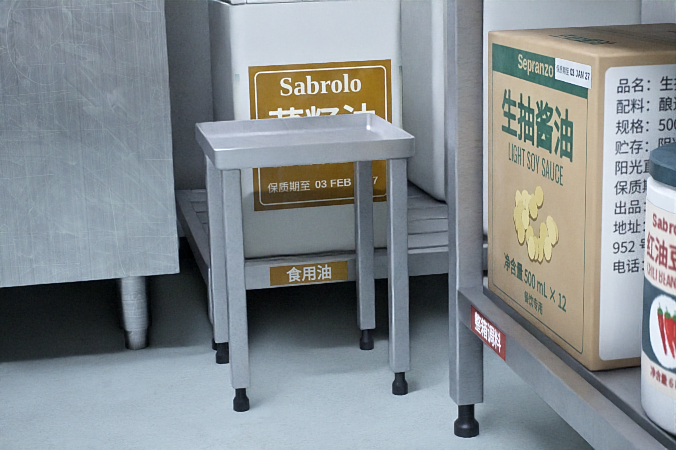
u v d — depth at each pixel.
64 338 1.836
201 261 1.817
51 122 1.582
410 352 1.737
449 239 1.410
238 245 1.491
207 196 1.656
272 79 1.718
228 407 1.554
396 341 1.560
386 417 1.509
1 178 1.584
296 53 1.719
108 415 1.538
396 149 1.497
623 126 1.076
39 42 1.558
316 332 1.833
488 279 1.379
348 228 1.791
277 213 1.762
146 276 1.762
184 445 1.442
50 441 1.464
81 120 1.589
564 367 1.139
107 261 1.635
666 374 0.968
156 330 1.862
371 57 1.745
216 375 1.667
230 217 1.481
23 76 1.563
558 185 1.160
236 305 1.506
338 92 1.744
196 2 2.208
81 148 1.597
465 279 1.398
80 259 1.627
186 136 2.256
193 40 2.221
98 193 1.614
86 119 1.590
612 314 1.113
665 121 1.083
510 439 1.435
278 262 1.758
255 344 1.787
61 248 1.619
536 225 1.223
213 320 1.697
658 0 1.977
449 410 1.526
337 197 1.777
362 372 1.664
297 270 1.759
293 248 1.778
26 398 1.602
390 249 1.536
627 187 1.089
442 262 1.803
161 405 1.566
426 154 2.127
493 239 1.352
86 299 2.030
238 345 1.518
